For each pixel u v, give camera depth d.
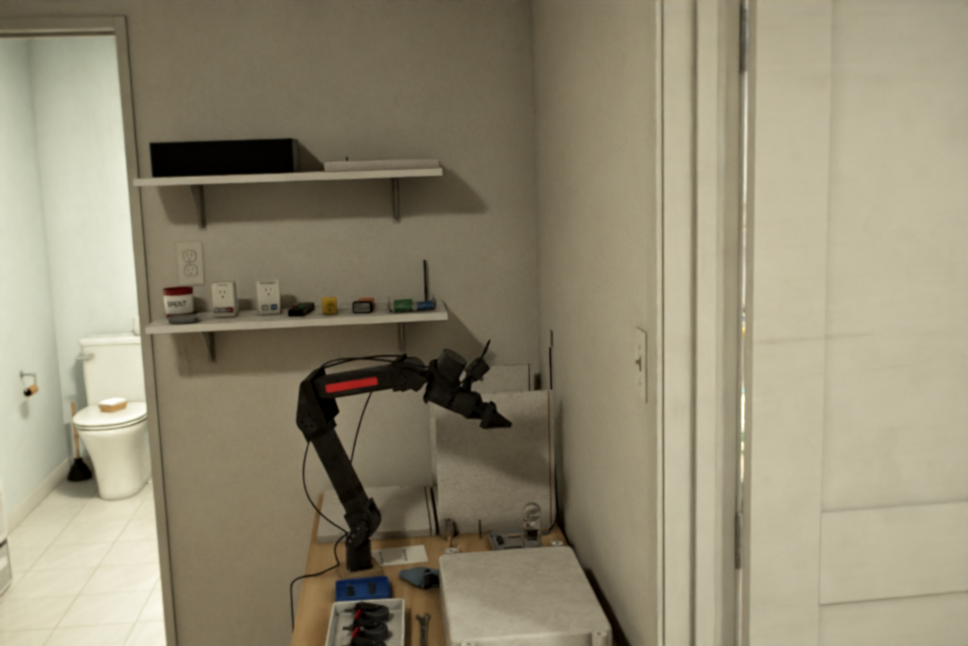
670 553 1.683
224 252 2.853
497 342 2.968
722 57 1.567
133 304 5.841
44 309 5.649
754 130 1.550
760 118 1.546
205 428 2.924
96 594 4.239
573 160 2.318
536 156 2.863
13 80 5.326
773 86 1.541
